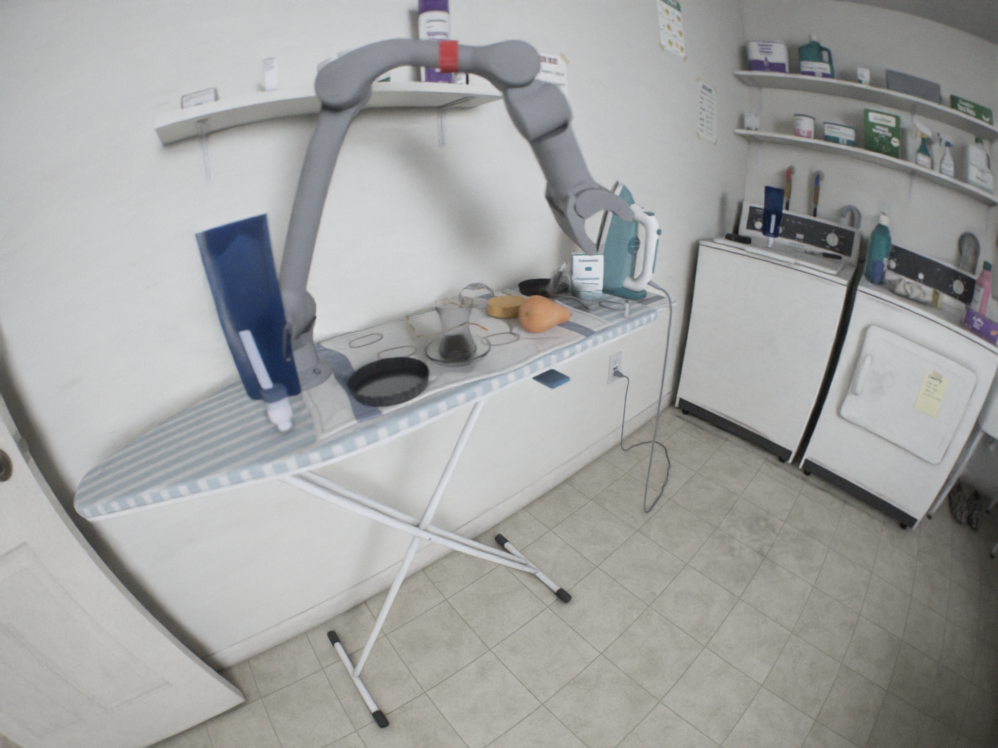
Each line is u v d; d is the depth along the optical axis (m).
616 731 0.779
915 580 0.881
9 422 0.308
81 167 0.349
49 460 0.458
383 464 1.045
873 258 1.140
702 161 1.481
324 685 0.904
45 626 0.358
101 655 0.469
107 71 0.291
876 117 0.977
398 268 0.862
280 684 0.884
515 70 0.391
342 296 0.805
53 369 0.433
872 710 0.573
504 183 0.939
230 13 0.387
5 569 0.293
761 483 1.509
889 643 0.733
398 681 0.937
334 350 0.705
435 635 1.073
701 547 1.277
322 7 0.486
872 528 1.162
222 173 0.544
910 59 0.683
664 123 1.227
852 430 1.241
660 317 1.686
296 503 0.911
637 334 1.608
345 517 1.025
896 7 0.525
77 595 0.428
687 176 1.443
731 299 1.543
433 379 0.584
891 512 1.141
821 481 1.456
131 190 0.440
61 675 0.377
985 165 0.569
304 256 0.504
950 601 0.723
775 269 1.327
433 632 1.082
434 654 1.017
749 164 1.787
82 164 0.348
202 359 0.654
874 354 1.067
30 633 0.322
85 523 0.541
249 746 0.689
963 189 0.751
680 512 1.435
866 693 0.631
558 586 1.211
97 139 0.348
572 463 1.636
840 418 1.278
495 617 1.125
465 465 1.249
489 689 0.920
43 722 0.285
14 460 0.314
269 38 0.465
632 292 0.934
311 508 0.945
